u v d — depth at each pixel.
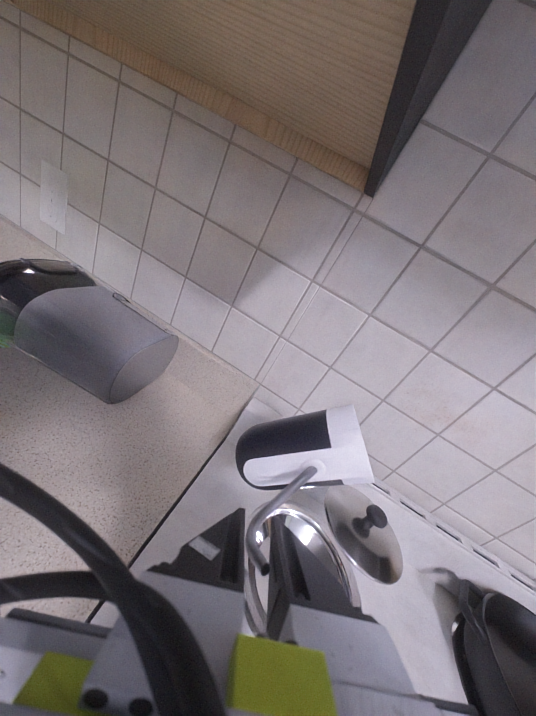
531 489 0.379
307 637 0.082
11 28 0.389
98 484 0.282
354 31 0.157
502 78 0.250
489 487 0.398
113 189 0.429
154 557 0.251
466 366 0.350
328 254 0.358
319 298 0.382
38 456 0.275
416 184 0.300
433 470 0.419
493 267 0.304
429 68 0.146
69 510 0.080
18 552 0.209
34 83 0.408
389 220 0.321
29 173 0.473
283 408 0.472
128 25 0.296
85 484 0.275
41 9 0.361
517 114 0.256
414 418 0.399
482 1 0.181
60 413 0.329
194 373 0.490
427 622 0.337
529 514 0.393
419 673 0.281
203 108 0.344
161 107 0.360
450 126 0.274
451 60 0.221
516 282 0.302
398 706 0.070
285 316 0.409
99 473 0.292
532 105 0.250
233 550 0.118
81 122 0.406
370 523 0.245
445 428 0.390
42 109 0.420
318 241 0.355
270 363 0.448
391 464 0.440
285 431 0.220
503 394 0.348
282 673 0.062
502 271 0.302
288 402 0.465
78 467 0.286
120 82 0.367
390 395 0.399
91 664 0.067
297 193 0.343
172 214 0.411
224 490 0.354
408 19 0.135
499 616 0.373
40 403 0.327
